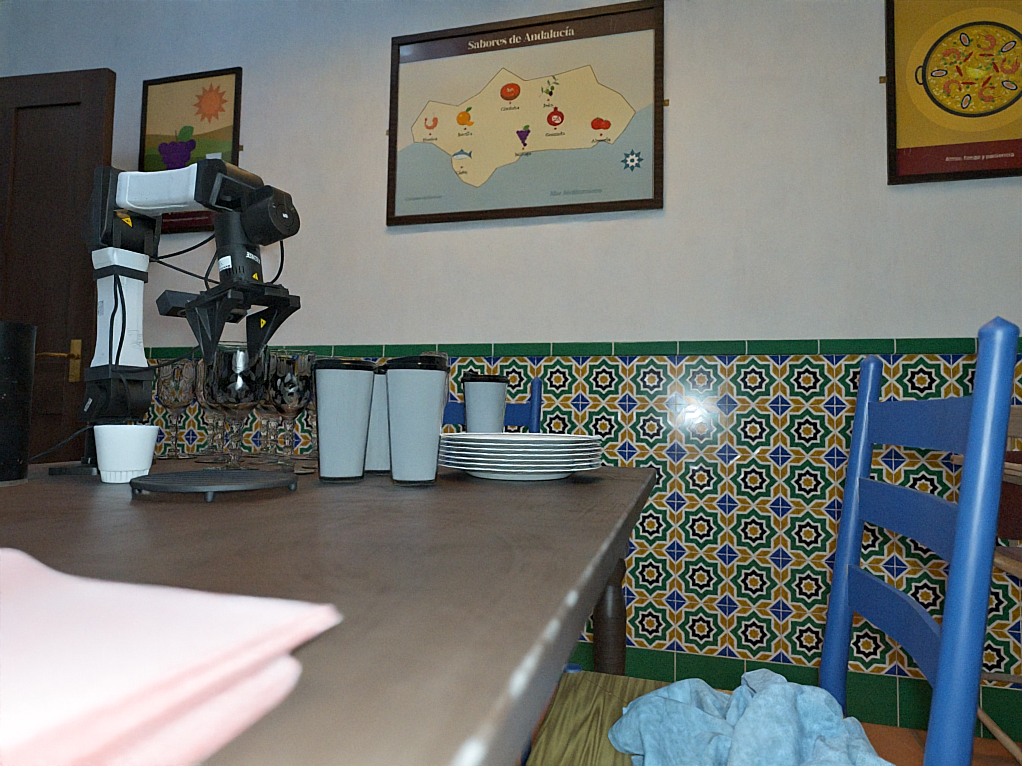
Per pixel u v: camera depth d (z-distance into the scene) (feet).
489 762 0.658
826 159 6.280
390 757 0.605
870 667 5.887
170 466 3.504
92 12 8.871
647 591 6.442
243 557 1.404
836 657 2.886
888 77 6.124
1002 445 1.773
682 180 6.631
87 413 3.186
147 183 3.179
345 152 7.692
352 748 0.620
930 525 2.233
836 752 2.214
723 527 6.291
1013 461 4.960
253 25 8.153
